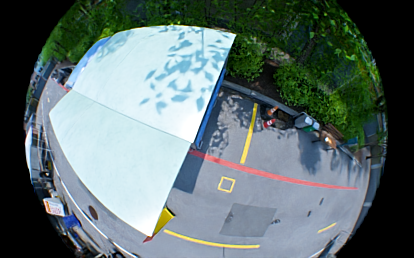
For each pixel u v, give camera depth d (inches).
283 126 115.46
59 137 19.03
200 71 40.53
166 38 47.00
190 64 41.44
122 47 46.76
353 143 62.19
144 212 18.48
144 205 19.59
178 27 50.60
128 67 41.44
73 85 42.07
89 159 21.29
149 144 30.18
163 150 29.99
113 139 28.06
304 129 112.34
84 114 30.35
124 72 40.67
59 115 24.35
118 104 36.42
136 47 45.67
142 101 36.83
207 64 41.63
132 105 36.38
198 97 37.59
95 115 31.67
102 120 31.18
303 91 96.12
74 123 26.05
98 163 21.86
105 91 38.08
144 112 35.79
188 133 34.49
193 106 36.72
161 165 27.14
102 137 27.23
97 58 45.99
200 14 92.59
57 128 20.33
